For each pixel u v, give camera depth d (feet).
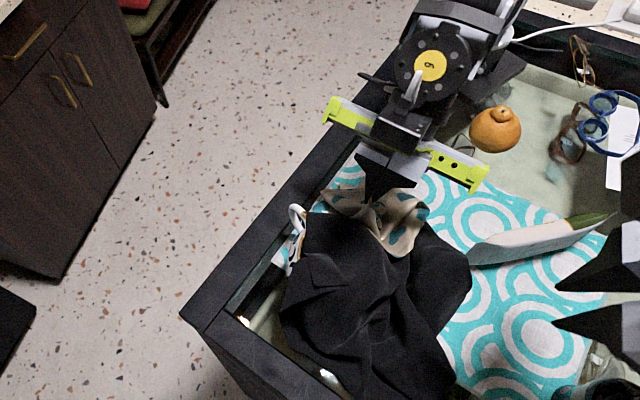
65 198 4.573
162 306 4.832
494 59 2.300
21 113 3.717
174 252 5.181
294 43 7.044
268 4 7.655
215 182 5.684
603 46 2.533
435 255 1.621
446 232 1.968
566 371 1.630
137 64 5.291
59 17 3.872
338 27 7.180
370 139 1.603
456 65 1.174
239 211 5.421
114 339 4.671
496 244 1.668
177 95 6.599
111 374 4.477
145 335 4.671
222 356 2.118
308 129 6.051
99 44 4.502
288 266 1.707
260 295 2.330
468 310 1.777
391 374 1.606
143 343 4.626
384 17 7.233
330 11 7.422
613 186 2.037
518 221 1.974
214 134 6.127
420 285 1.627
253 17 7.488
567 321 1.078
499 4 1.247
